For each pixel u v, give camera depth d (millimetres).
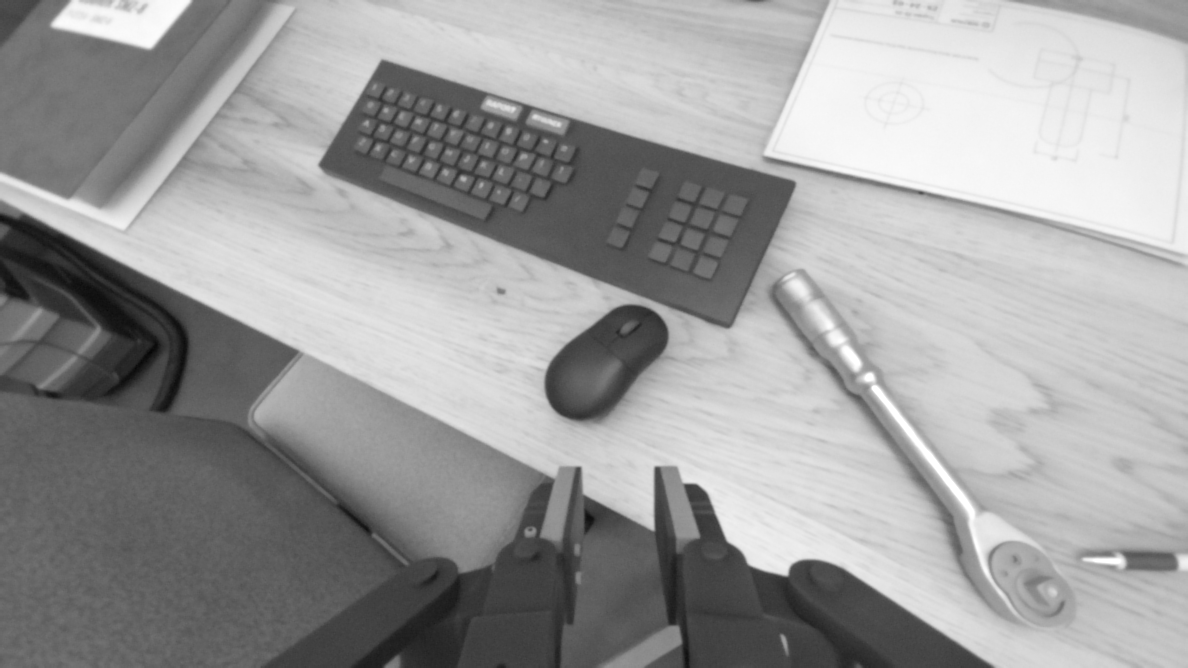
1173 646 265
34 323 1087
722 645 63
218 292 438
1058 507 295
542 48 481
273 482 572
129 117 454
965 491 285
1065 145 360
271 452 671
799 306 334
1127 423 304
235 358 1301
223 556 420
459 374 380
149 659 300
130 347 1258
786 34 442
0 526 323
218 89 522
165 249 463
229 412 1250
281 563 454
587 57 469
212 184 482
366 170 446
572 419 331
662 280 368
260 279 437
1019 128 370
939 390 325
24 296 1094
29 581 298
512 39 490
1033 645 276
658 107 437
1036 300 336
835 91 404
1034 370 321
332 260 433
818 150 389
